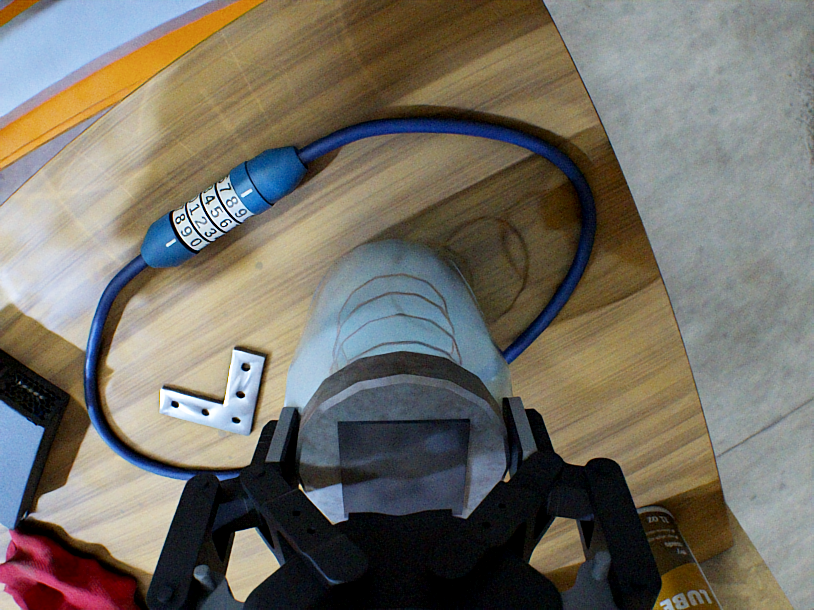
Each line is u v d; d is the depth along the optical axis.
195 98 0.266
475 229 0.304
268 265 0.307
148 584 0.418
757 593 0.393
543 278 0.317
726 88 1.073
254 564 0.407
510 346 0.330
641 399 0.357
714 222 1.206
